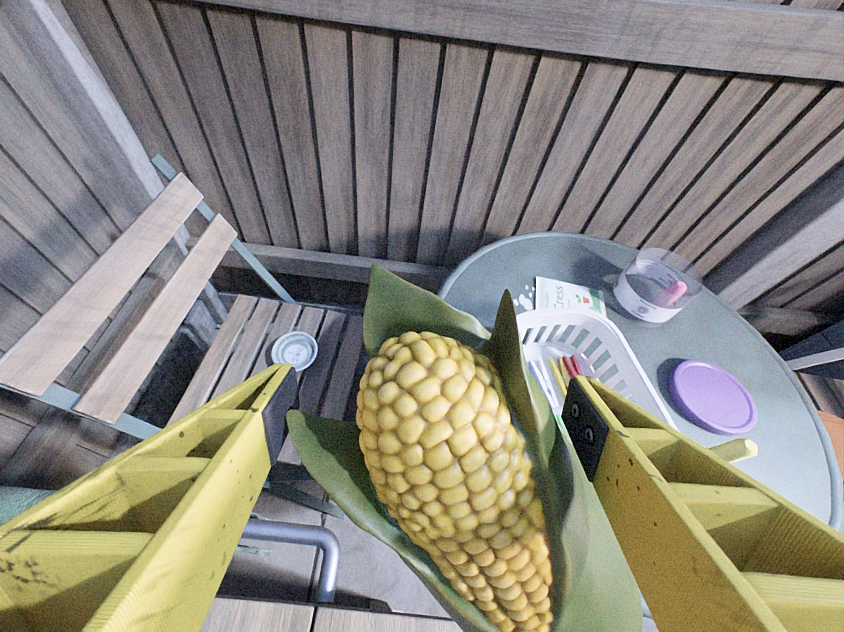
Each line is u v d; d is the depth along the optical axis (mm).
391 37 631
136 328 553
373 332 102
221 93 731
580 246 717
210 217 713
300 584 922
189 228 1033
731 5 538
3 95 614
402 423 71
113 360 520
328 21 618
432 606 918
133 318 885
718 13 539
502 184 835
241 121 767
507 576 76
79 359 803
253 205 953
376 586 932
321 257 1047
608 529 95
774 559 60
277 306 876
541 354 556
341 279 1094
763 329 1112
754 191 804
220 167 862
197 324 1211
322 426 93
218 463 62
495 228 942
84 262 785
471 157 789
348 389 763
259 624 256
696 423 511
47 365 455
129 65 707
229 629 253
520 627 81
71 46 656
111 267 530
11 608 53
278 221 987
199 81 713
